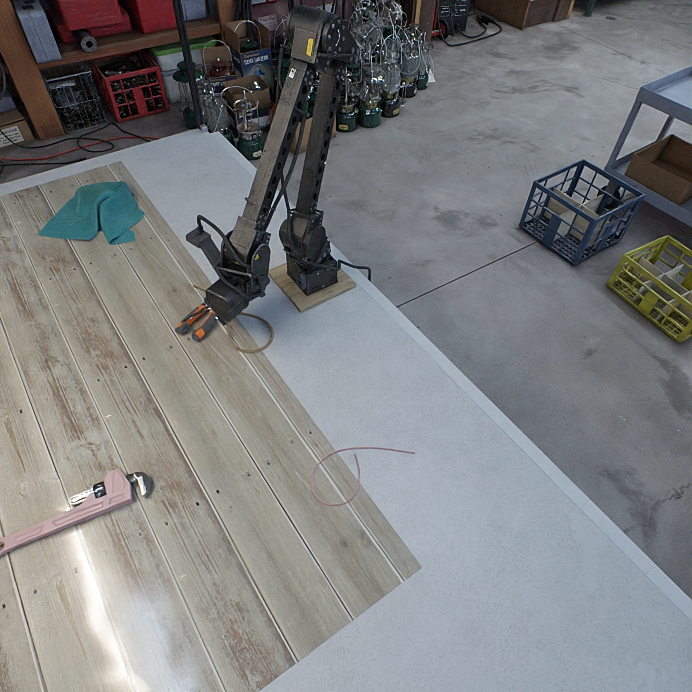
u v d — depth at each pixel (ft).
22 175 9.293
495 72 12.533
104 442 3.273
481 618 2.695
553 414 6.399
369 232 8.543
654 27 14.685
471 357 6.934
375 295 4.183
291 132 3.058
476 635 2.645
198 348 3.772
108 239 4.442
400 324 3.992
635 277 7.394
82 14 9.158
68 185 4.995
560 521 3.034
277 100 3.130
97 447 3.250
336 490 3.114
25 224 4.607
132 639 2.589
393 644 2.609
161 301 4.059
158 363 3.677
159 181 5.082
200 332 3.768
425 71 11.633
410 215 8.863
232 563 2.832
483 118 11.078
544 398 6.547
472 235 8.567
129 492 2.999
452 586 2.791
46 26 8.716
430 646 2.608
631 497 5.741
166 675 2.497
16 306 3.984
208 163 5.306
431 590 2.775
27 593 2.709
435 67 12.619
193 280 4.217
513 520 3.030
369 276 4.455
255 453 3.254
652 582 2.835
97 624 2.627
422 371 3.699
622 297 7.694
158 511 3.003
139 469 3.164
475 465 3.246
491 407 3.534
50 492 3.057
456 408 3.509
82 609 2.668
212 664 2.531
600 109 11.481
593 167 8.397
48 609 2.664
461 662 2.568
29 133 9.906
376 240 8.418
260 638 2.607
